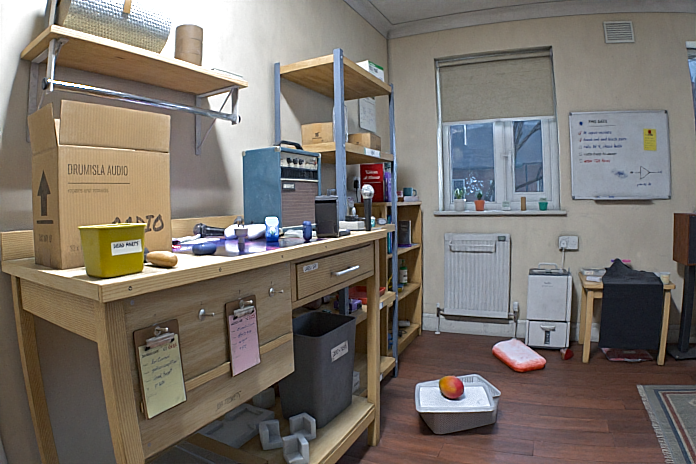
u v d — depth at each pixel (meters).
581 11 2.702
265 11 1.980
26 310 0.895
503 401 2.088
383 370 2.368
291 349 1.187
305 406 1.569
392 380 2.493
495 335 3.183
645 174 2.563
